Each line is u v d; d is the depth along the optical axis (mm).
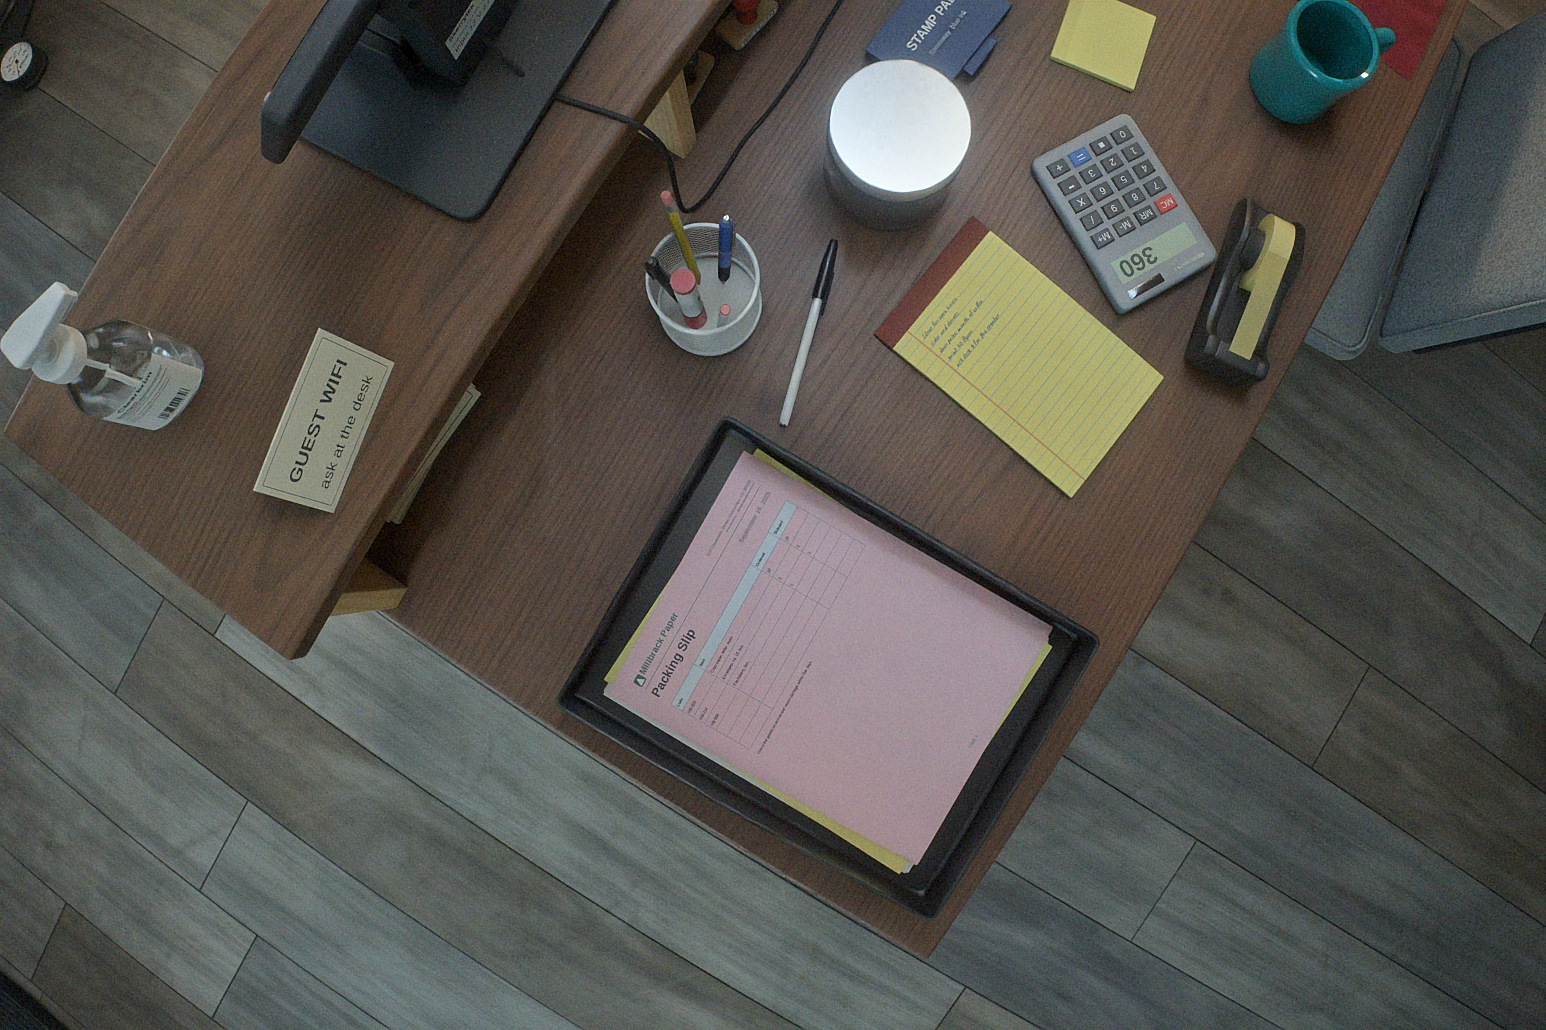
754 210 958
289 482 677
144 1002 1670
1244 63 964
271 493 666
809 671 936
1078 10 958
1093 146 945
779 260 957
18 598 1694
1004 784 908
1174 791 1684
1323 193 960
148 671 1690
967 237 952
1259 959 1674
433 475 950
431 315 723
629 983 1674
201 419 721
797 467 944
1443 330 1096
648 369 953
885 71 848
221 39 1728
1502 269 1008
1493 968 1671
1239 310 933
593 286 956
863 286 956
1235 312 933
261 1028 1669
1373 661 1691
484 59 718
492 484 950
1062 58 956
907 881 934
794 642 937
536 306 955
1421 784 1684
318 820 1682
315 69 468
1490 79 1158
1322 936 1675
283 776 1685
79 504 1700
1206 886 1679
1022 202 959
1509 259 1004
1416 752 1686
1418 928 1675
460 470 950
